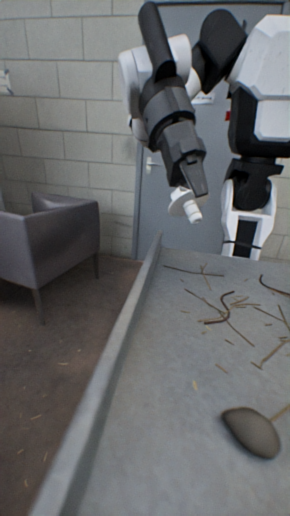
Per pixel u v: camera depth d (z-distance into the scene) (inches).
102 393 5.39
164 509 4.78
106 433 6.00
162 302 12.14
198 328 10.33
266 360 8.75
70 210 49.89
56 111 71.45
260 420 5.70
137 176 74.65
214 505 4.89
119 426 6.18
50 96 69.93
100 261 85.86
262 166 24.95
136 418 6.41
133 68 12.82
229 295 13.36
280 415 6.62
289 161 64.29
